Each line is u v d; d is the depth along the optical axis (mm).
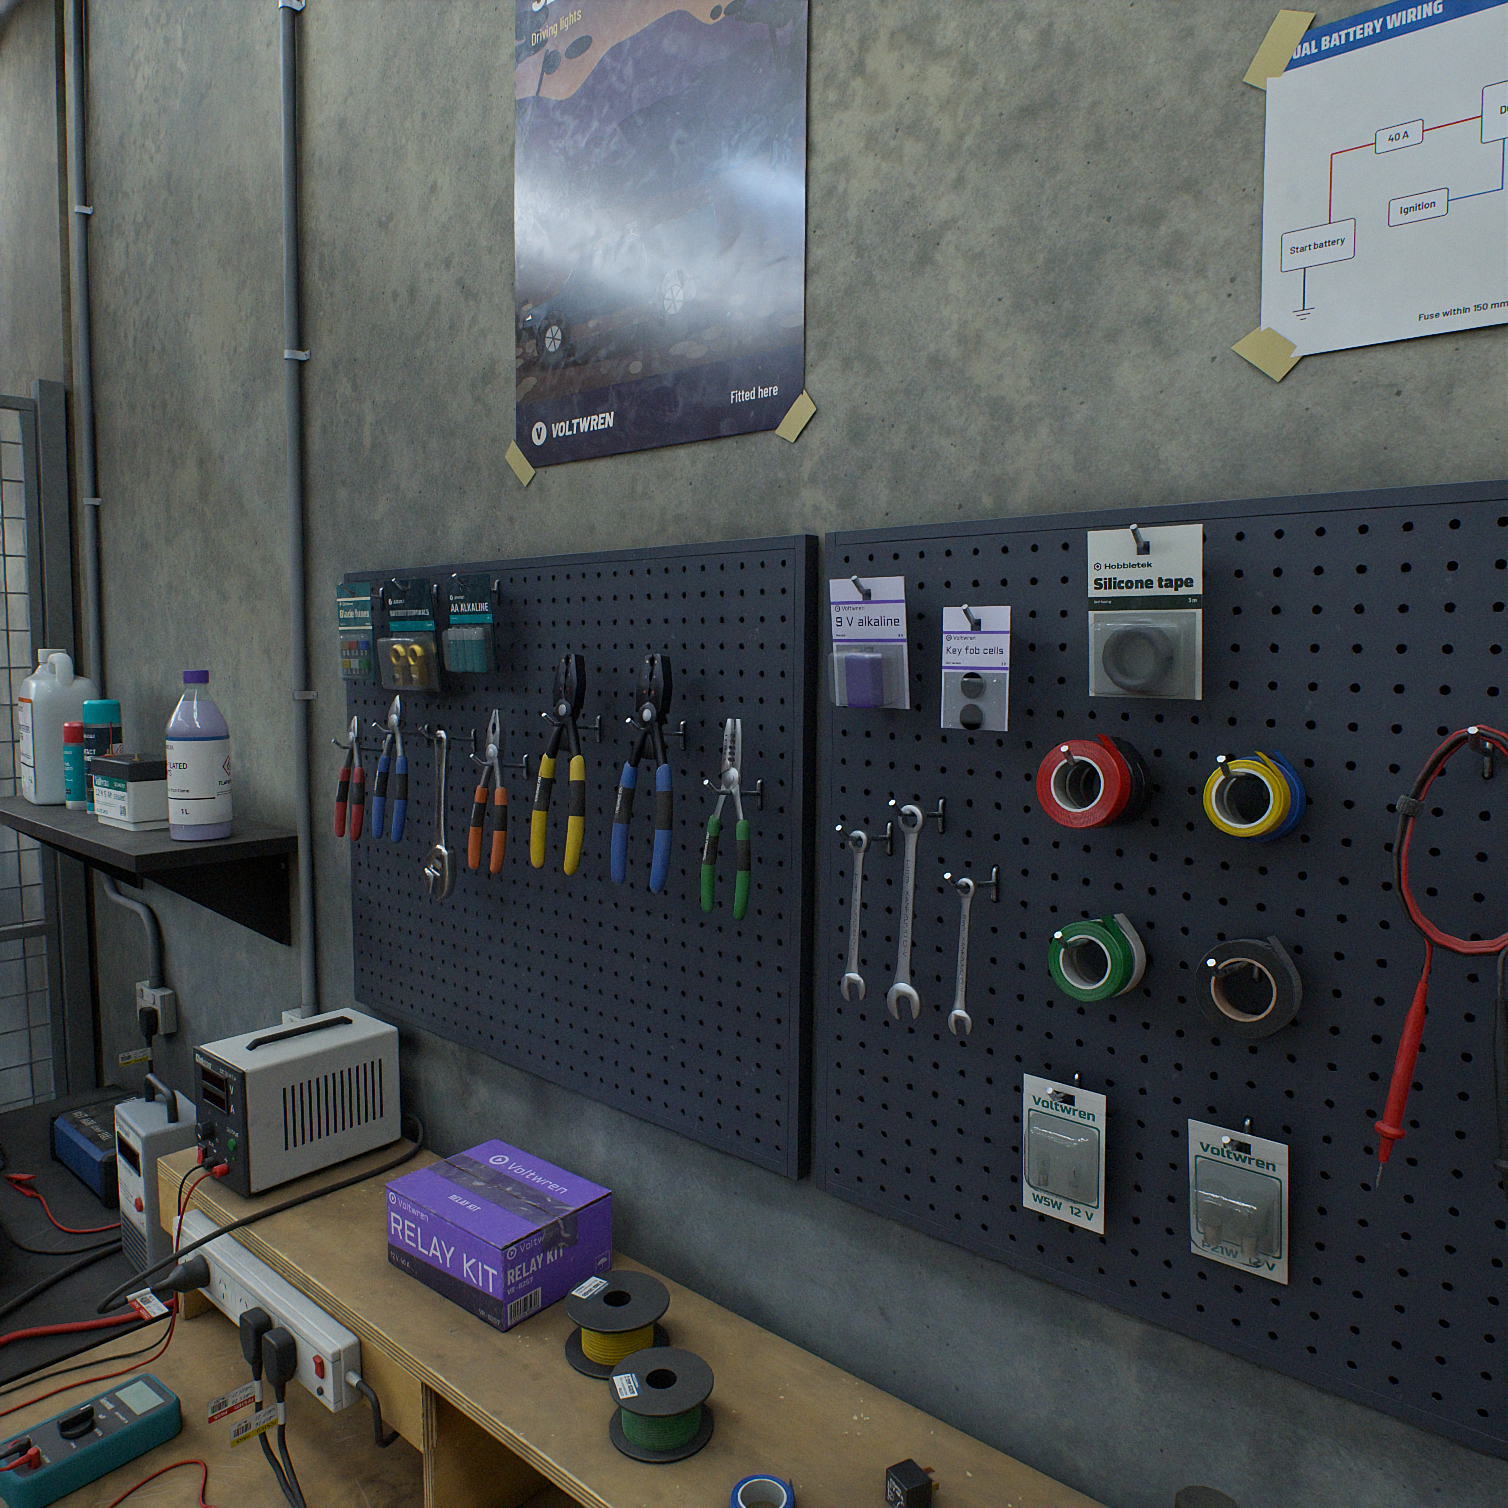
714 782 1064
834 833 972
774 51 985
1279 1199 724
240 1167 1306
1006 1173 879
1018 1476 877
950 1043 907
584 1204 1139
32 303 2330
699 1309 1105
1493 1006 653
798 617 984
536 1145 1325
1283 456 732
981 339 872
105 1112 1898
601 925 1220
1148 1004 794
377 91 1412
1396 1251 695
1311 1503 758
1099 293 807
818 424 983
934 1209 953
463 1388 980
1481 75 642
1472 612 648
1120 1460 852
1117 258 796
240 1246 1253
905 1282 978
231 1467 1180
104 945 2265
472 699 1316
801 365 989
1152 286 781
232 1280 1209
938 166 887
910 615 907
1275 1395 771
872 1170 967
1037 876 846
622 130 1119
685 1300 1121
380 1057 1435
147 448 1963
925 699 902
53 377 2267
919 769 936
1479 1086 660
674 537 1109
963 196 874
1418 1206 685
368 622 1383
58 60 2171
